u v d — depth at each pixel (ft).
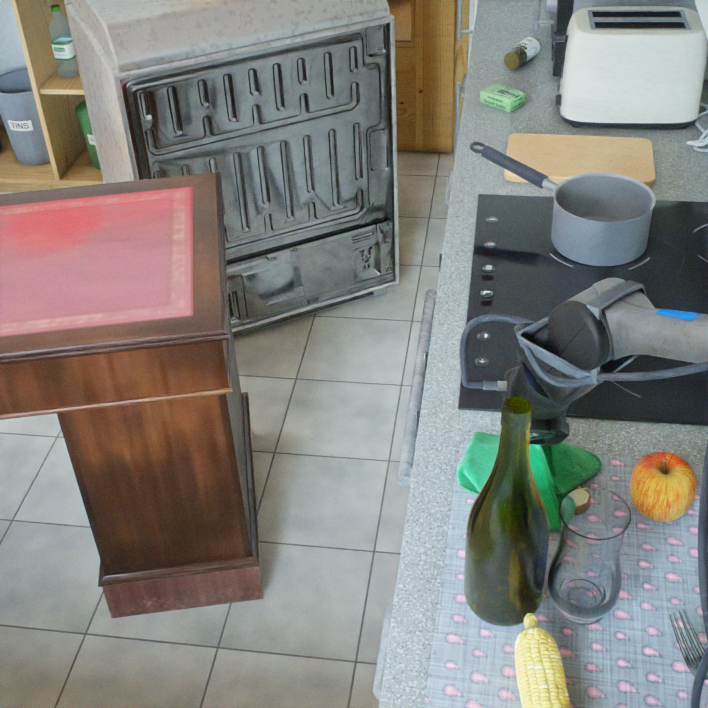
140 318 6.005
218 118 8.512
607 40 6.220
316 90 8.741
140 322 5.973
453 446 4.337
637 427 4.375
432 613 3.666
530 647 3.364
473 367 4.719
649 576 3.744
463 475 4.159
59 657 7.139
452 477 4.194
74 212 7.025
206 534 7.009
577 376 2.996
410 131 12.605
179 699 6.831
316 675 6.927
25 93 11.881
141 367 6.057
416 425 5.324
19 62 12.930
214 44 8.112
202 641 7.188
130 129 8.302
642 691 3.374
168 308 6.071
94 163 12.357
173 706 6.792
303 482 8.366
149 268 6.424
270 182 9.067
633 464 4.196
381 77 8.989
